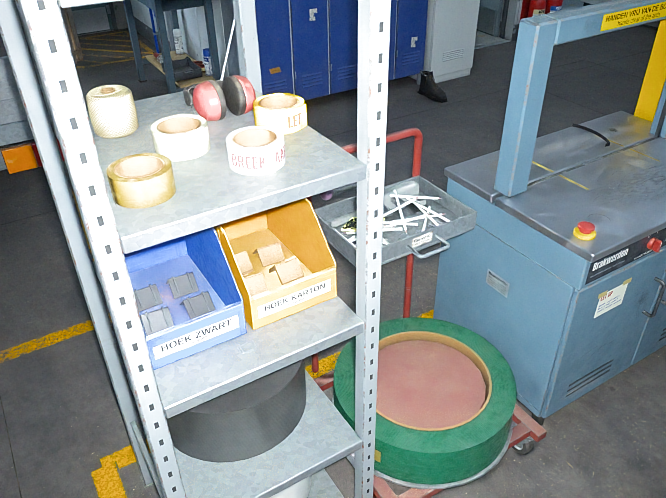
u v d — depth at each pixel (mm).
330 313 1342
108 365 1651
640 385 2286
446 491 1932
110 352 1634
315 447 1528
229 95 1277
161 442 1161
